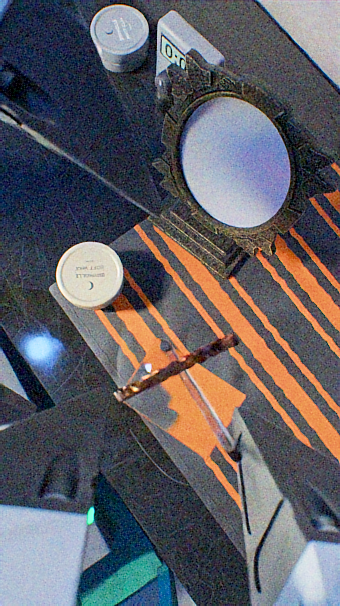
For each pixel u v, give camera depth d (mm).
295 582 83
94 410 123
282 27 509
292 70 484
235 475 392
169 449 394
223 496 388
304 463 113
